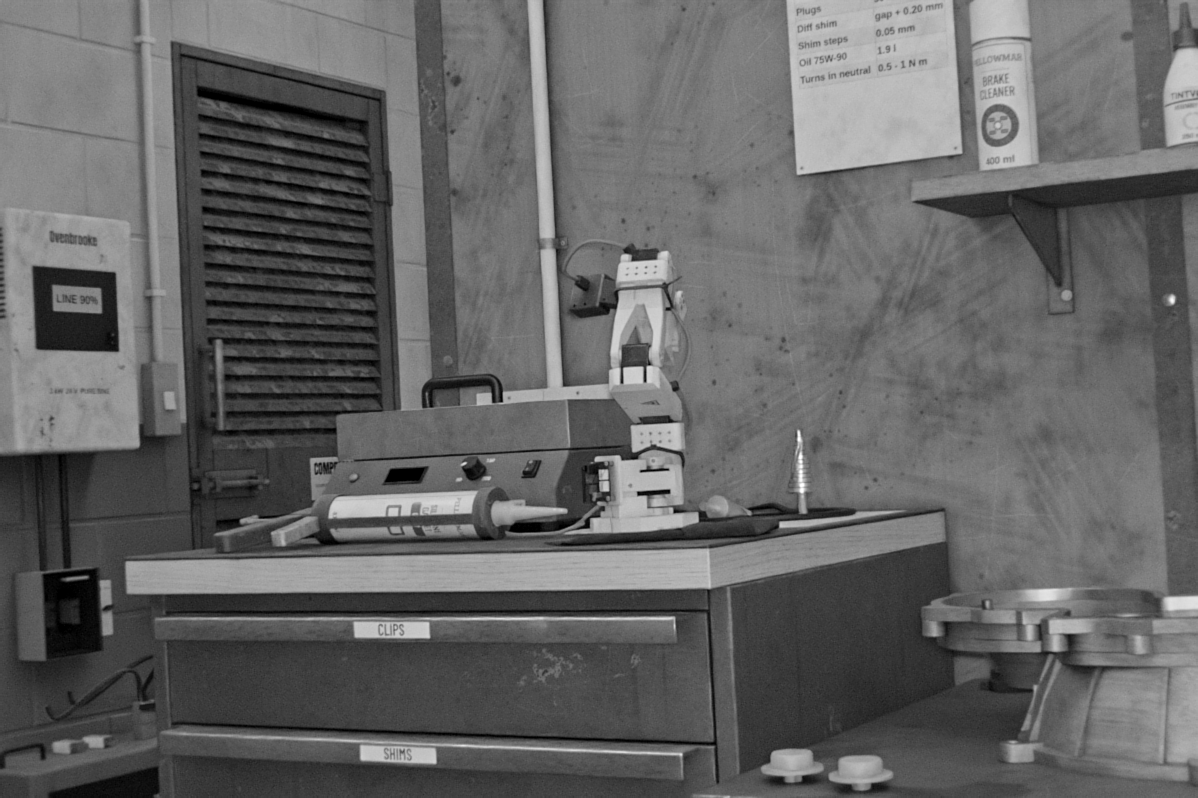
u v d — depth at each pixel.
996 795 1.439
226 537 1.936
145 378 3.923
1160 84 2.038
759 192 2.284
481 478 2.107
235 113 4.271
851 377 2.223
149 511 3.929
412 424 2.188
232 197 4.258
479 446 2.140
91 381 3.633
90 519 3.782
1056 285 2.095
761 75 2.283
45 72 3.744
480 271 2.490
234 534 1.943
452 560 1.757
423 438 2.180
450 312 2.512
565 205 2.423
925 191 1.967
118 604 3.833
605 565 1.674
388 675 1.838
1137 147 2.052
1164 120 1.928
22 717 3.587
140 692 3.687
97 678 3.767
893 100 2.192
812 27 2.245
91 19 3.865
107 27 3.905
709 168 2.319
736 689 1.651
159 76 4.036
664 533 1.704
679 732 1.676
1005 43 1.996
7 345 3.474
